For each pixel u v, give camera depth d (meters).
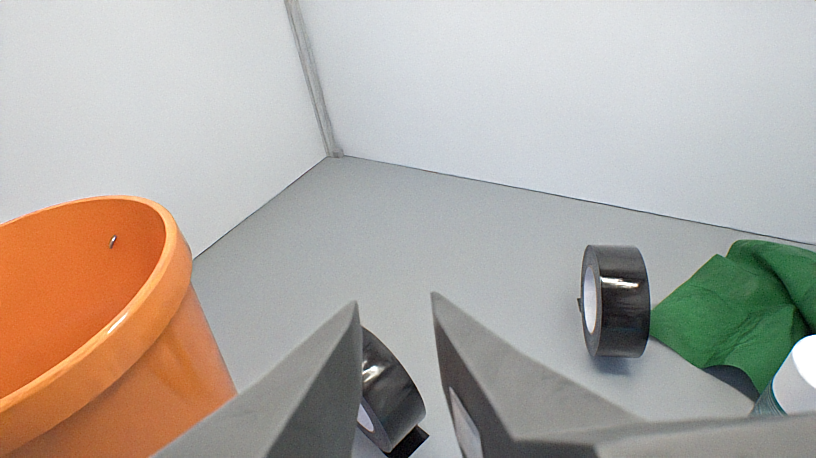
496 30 0.679
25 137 0.541
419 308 0.629
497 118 0.768
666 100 0.614
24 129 0.538
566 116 0.703
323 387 0.074
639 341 0.457
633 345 0.462
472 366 0.069
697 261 0.628
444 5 0.698
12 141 0.530
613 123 0.671
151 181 0.692
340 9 0.801
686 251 0.647
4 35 0.501
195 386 0.385
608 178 0.728
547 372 0.065
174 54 0.678
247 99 0.812
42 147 0.558
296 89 0.909
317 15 0.835
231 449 0.055
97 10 0.576
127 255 0.464
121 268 0.473
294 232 0.814
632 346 0.463
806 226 0.613
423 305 0.632
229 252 0.792
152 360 0.329
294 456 0.061
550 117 0.717
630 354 0.475
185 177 0.741
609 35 0.603
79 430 0.294
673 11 0.549
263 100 0.844
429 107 0.828
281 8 0.830
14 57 0.513
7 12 0.498
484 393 0.061
